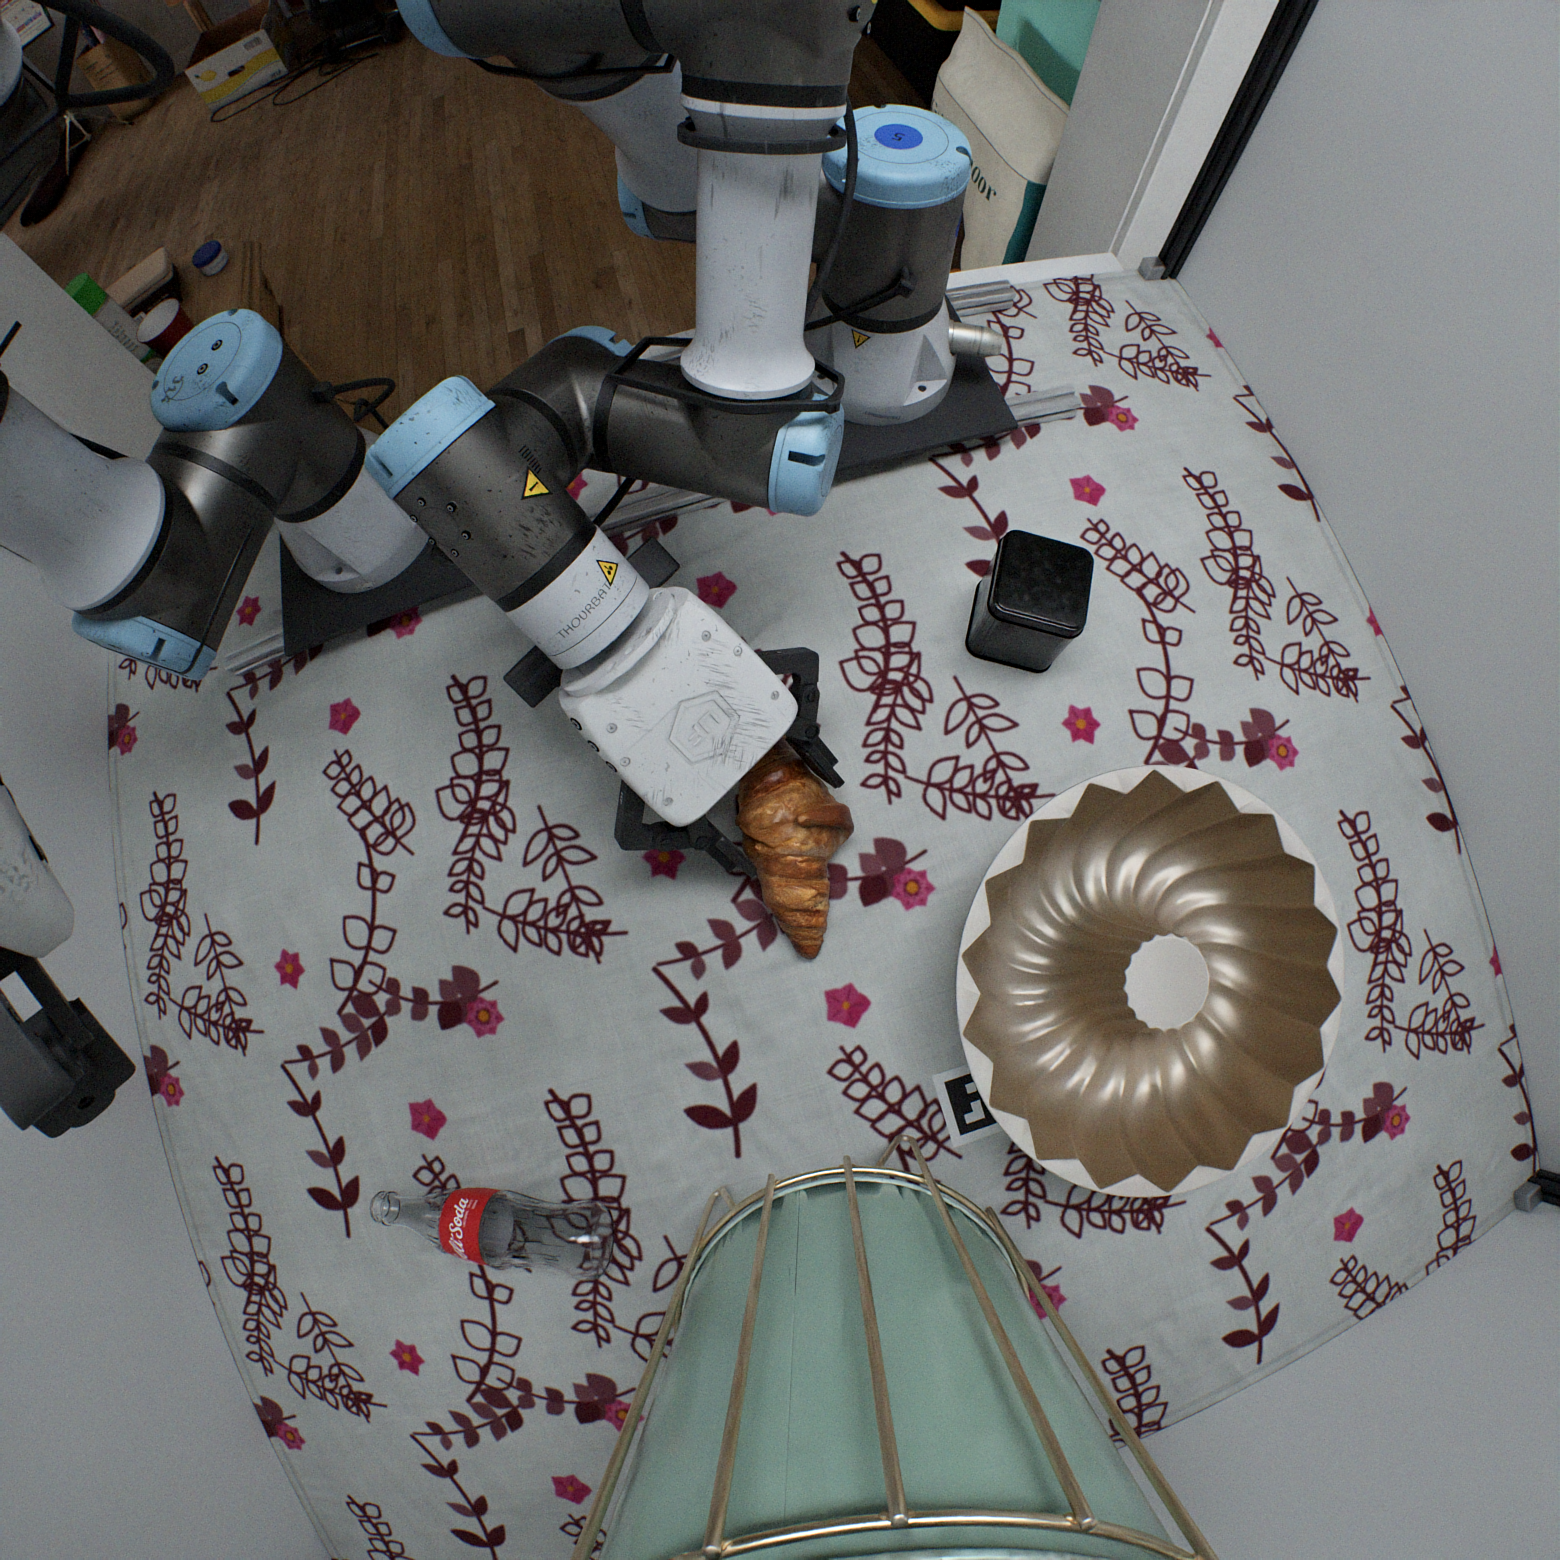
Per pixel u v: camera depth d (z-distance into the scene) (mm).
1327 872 478
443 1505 375
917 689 511
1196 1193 431
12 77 111
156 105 2139
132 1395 293
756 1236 327
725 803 495
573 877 485
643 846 410
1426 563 452
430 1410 396
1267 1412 358
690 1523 137
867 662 516
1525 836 416
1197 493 547
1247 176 459
